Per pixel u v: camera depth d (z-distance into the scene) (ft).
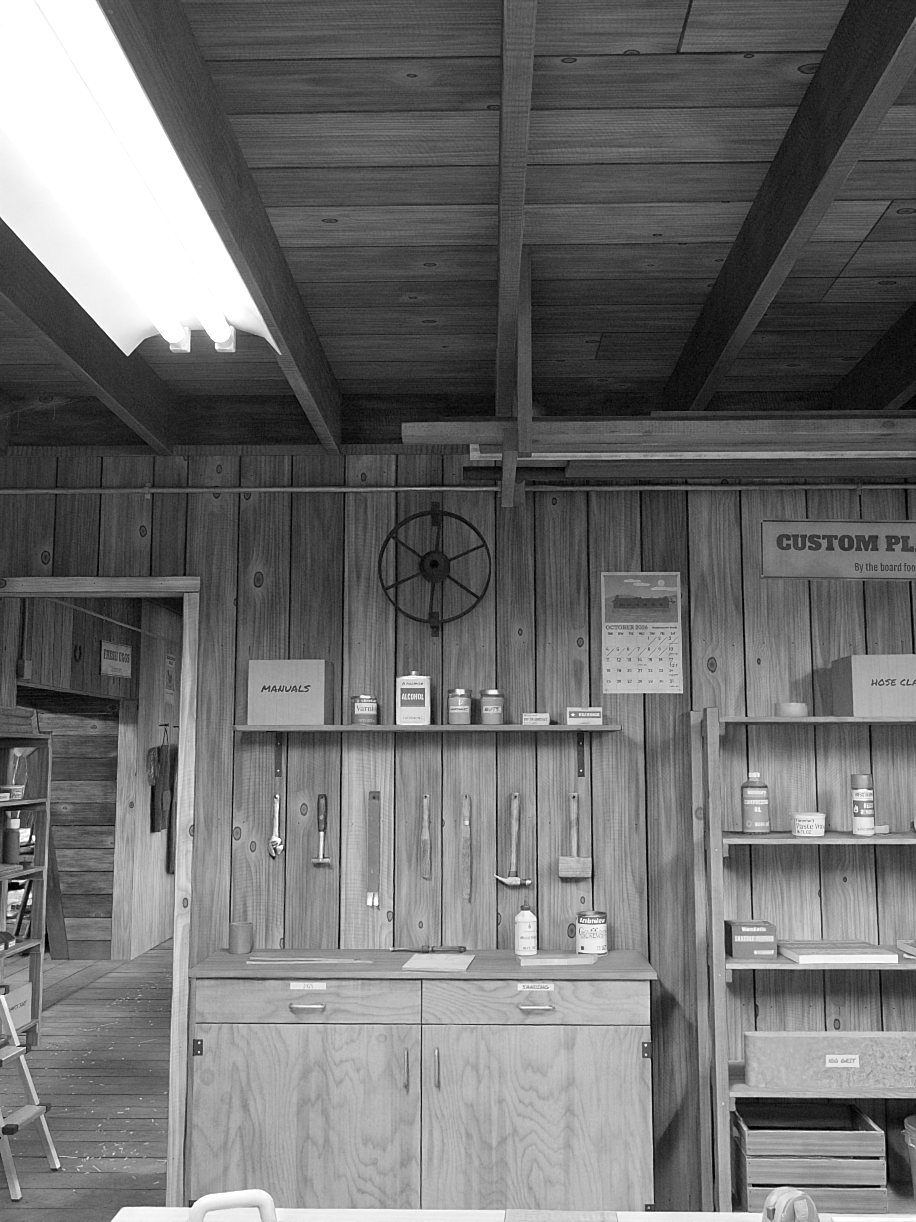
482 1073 12.000
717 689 13.830
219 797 13.818
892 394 12.145
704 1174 12.917
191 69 7.162
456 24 7.152
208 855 13.740
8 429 14.431
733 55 7.470
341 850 13.710
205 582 14.133
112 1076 18.808
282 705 13.260
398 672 13.945
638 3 6.953
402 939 13.570
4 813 21.232
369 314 11.858
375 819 13.598
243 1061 12.072
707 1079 13.037
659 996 13.423
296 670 13.298
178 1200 13.230
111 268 6.499
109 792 29.991
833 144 7.232
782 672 13.835
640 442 10.306
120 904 29.640
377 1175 11.905
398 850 13.694
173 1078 13.392
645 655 13.895
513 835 13.524
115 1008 23.851
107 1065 19.459
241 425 14.436
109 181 5.496
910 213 9.649
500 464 14.221
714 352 11.062
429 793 13.765
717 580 13.986
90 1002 24.433
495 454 10.836
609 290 11.247
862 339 12.574
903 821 13.594
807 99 7.817
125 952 29.494
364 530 14.163
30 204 5.890
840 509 14.053
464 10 7.018
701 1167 12.931
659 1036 13.370
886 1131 13.219
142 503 14.270
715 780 12.410
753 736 13.753
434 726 13.139
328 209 9.576
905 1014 13.334
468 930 13.564
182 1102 13.358
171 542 14.203
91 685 26.660
